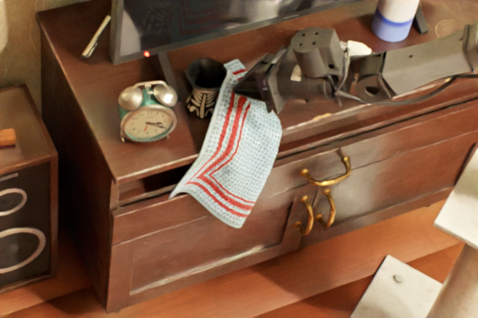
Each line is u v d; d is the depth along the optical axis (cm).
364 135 228.9
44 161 217.3
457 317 226.6
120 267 225.1
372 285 261.8
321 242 268.6
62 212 250.8
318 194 237.8
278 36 221.4
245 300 256.5
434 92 186.2
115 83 208.9
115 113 204.7
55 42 213.0
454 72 177.5
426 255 270.3
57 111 227.5
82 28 216.0
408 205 261.7
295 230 246.2
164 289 240.9
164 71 207.8
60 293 251.5
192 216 221.7
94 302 251.2
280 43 220.4
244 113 202.8
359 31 225.1
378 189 250.2
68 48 212.5
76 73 209.1
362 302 258.7
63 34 214.5
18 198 224.8
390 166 242.2
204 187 211.6
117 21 196.4
